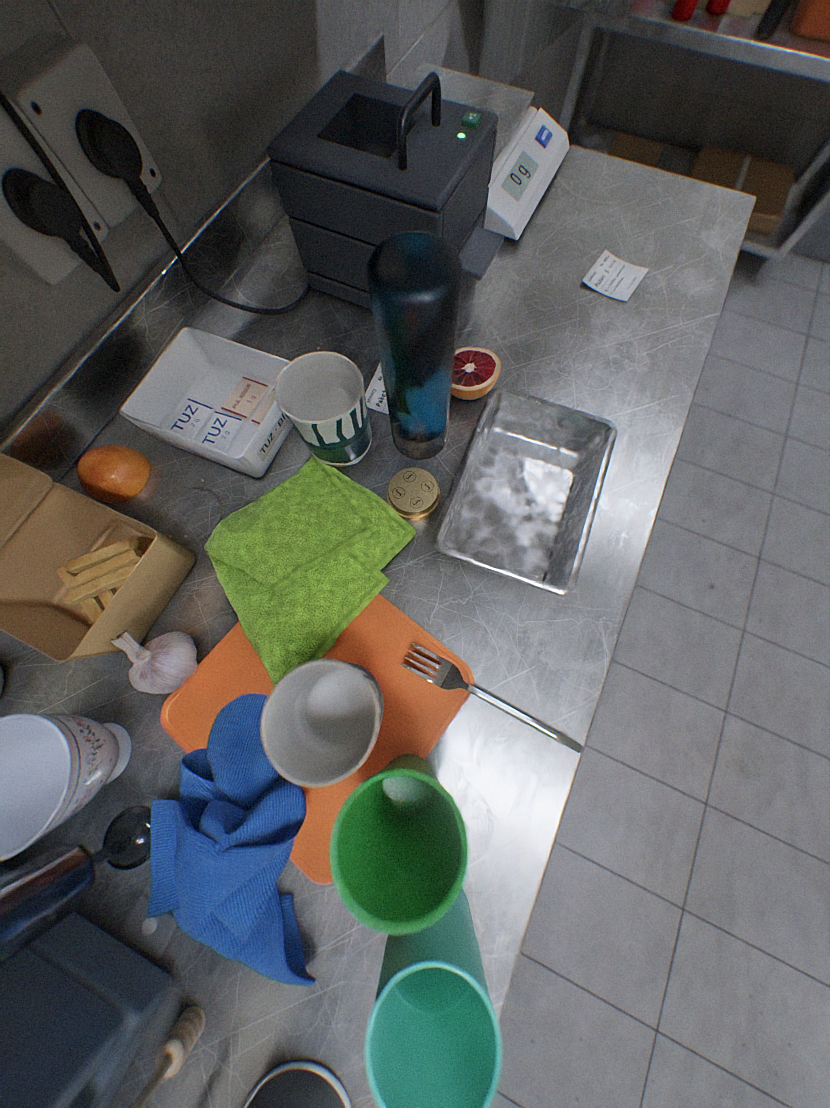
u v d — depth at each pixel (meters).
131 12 0.310
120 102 0.298
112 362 0.386
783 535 1.321
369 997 0.267
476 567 0.360
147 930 0.274
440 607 0.349
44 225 0.272
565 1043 0.928
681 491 1.372
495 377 0.381
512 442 0.400
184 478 0.389
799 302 1.641
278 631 0.310
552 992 0.957
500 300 0.460
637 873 1.031
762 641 1.214
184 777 0.291
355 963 0.272
